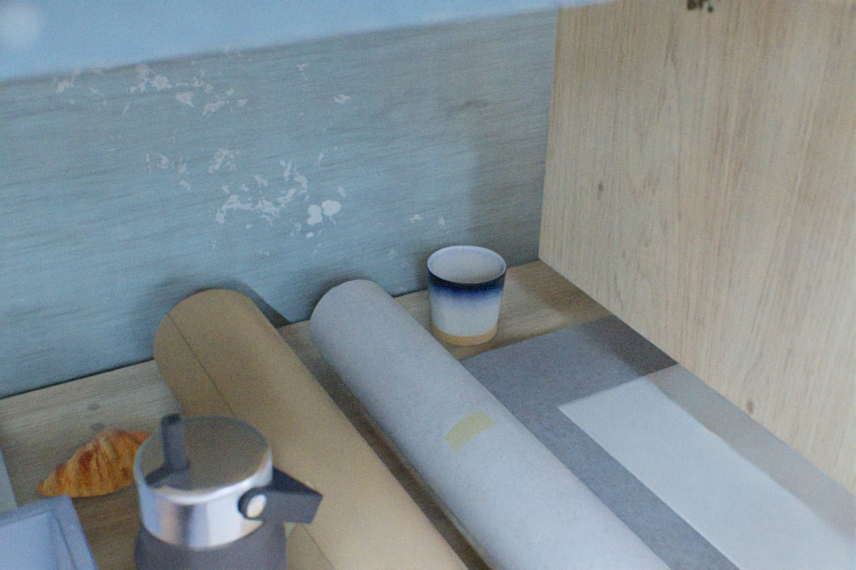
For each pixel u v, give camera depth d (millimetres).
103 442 980
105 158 1073
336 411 925
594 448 1015
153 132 1086
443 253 1226
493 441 905
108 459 969
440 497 943
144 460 595
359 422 1081
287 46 1117
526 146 1336
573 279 903
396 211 1281
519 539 834
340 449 859
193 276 1183
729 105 697
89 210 1089
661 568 785
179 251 1161
